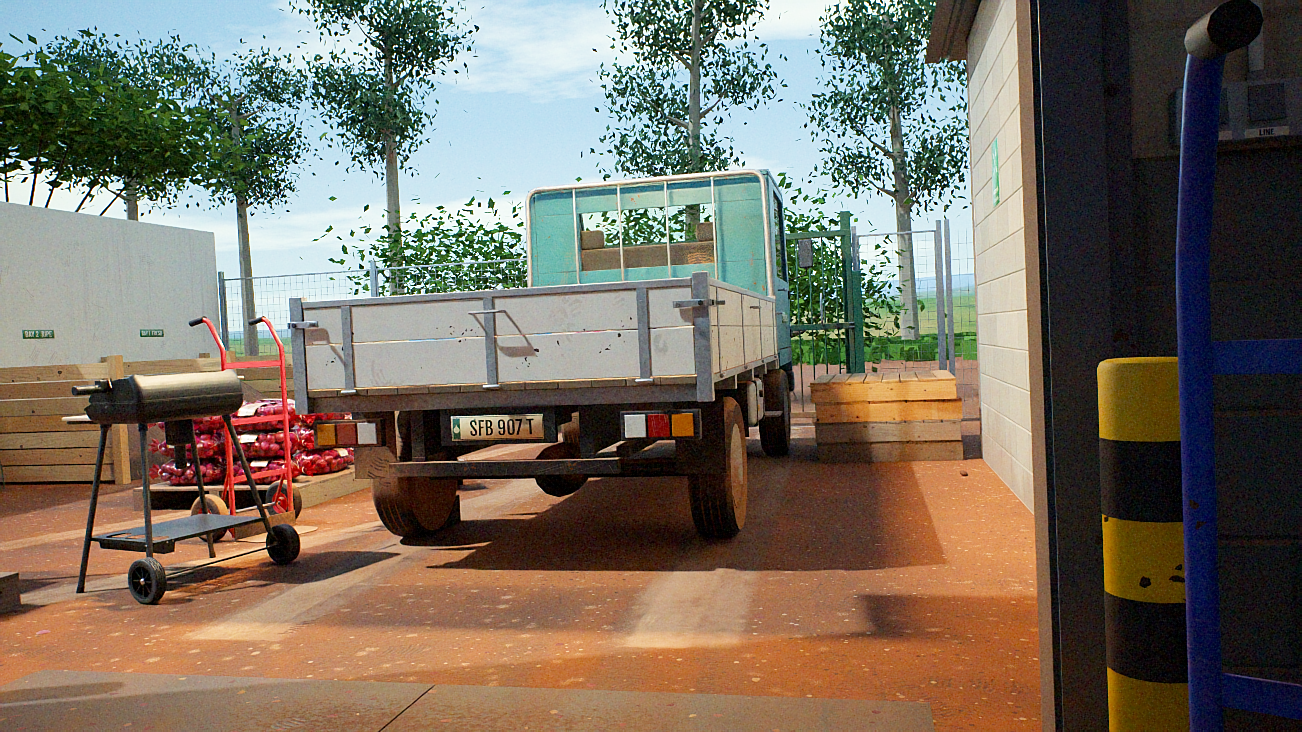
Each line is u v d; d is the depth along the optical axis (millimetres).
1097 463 1414
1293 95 1399
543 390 3884
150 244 9950
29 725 2552
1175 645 1179
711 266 6745
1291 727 1476
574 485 4620
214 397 4207
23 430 7771
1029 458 4740
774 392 7180
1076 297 1411
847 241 9261
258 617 3508
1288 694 832
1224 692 862
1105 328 1404
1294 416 1457
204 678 2862
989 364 6097
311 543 4831
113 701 2702
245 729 2453
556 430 3867
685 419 3727
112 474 7597
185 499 6540
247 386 10167
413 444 4030
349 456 6625
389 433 4448
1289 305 1455
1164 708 1185
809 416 9410
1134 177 1493
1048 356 1489
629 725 2360
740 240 6692
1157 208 1487
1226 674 861
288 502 5323
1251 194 1458
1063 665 1436
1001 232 5364
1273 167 1450
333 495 6275
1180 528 1175
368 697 2637
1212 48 663
